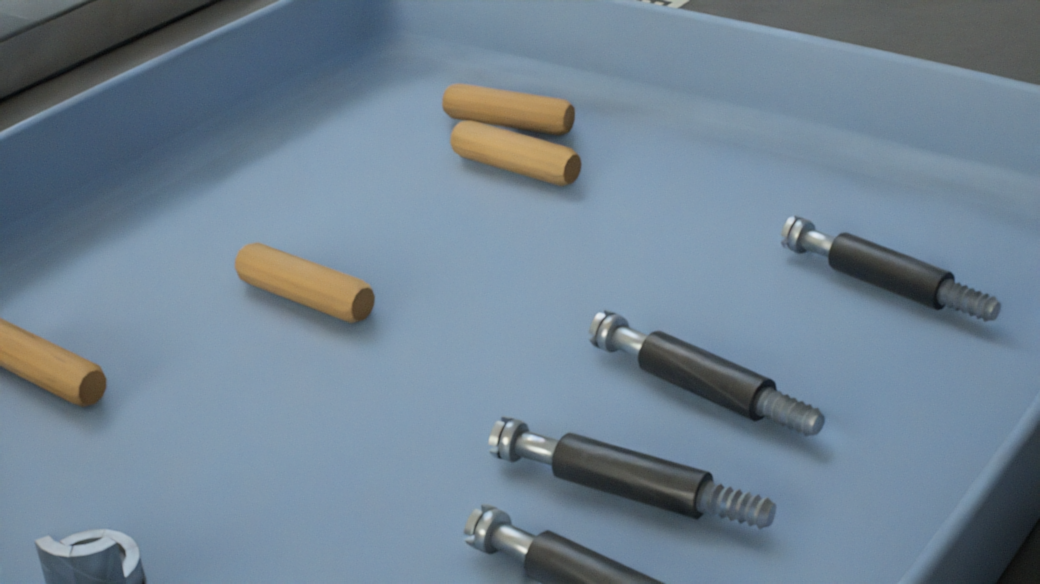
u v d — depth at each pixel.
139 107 0.352
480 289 0.309
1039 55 0.406
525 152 0.344
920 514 0.243
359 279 0.298
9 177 0.326
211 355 0.293
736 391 0.263
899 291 0.295
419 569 0.238
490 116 0.369
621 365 0.284
